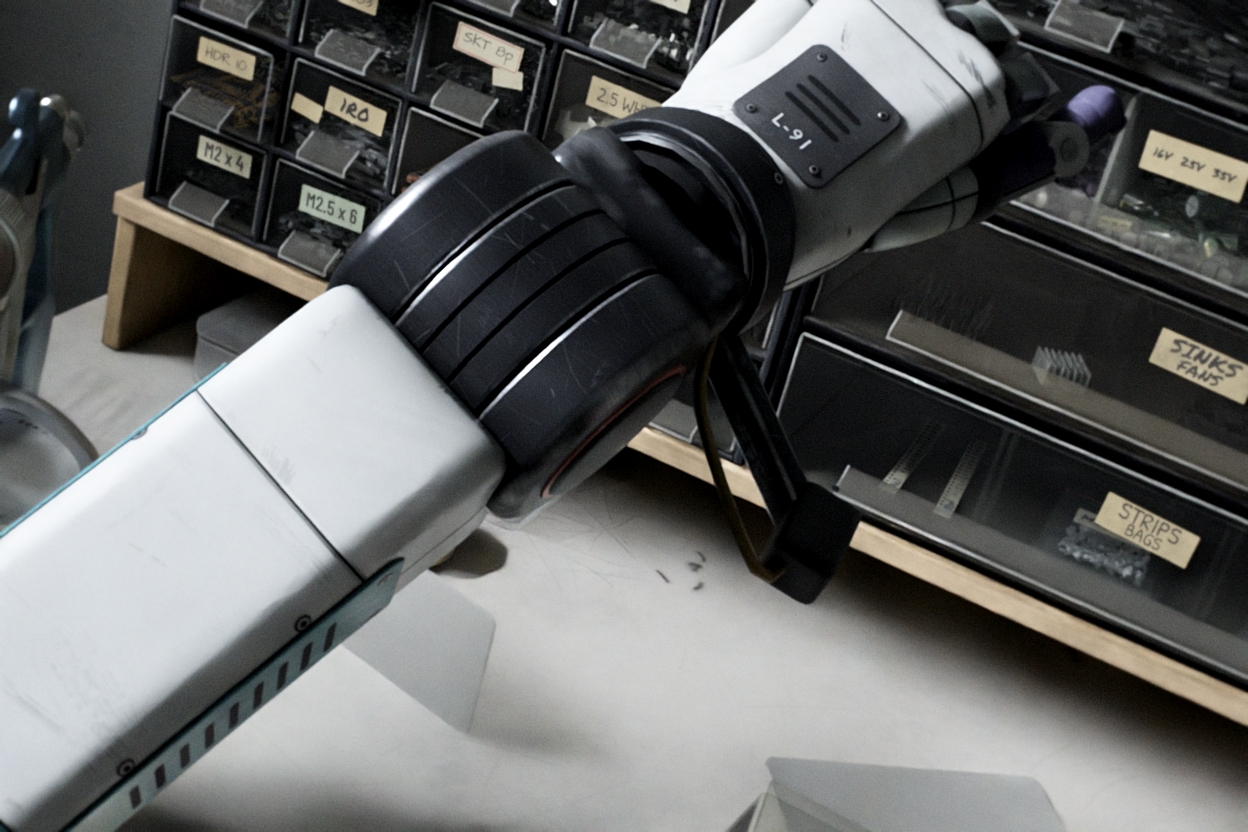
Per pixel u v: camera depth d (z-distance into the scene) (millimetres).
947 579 912
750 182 533
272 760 823
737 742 912
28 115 655
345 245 1010
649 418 505
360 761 837
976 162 609
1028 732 975
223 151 1016
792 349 915
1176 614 911
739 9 906
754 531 1083
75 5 1412
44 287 721
